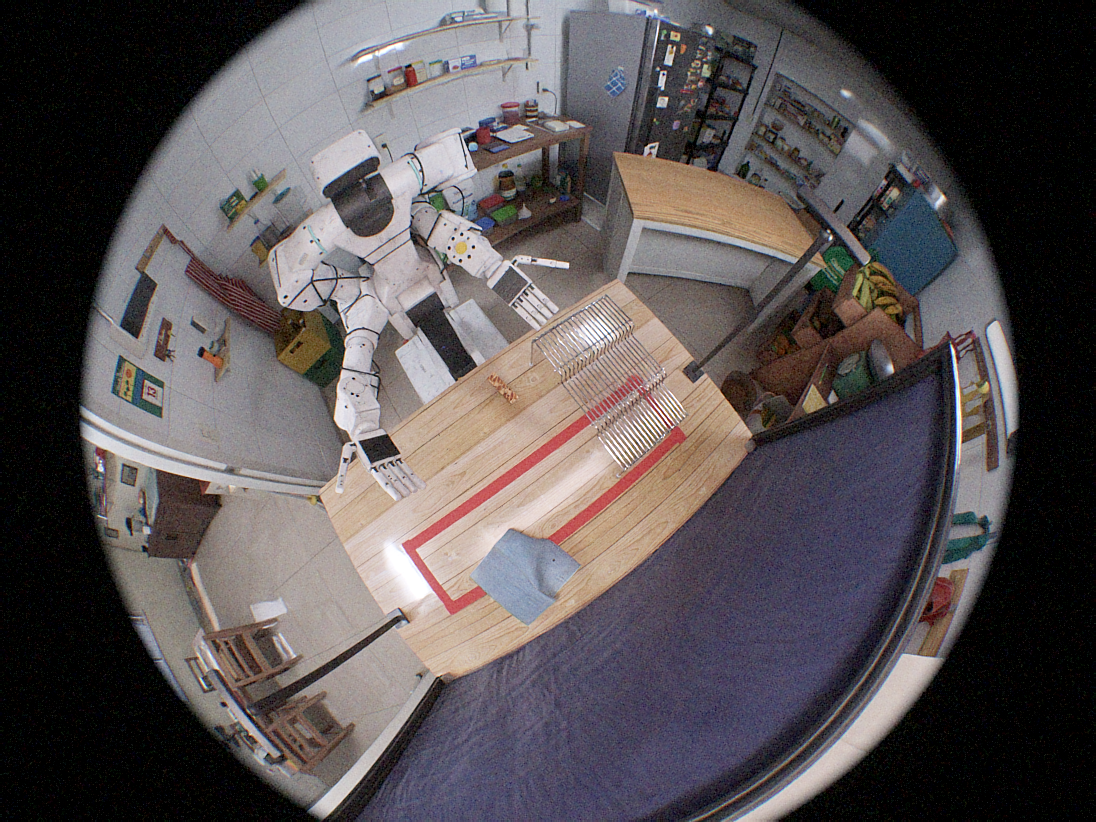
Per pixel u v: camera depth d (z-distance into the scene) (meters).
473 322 1.466
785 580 0.283
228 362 0.690
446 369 1.191
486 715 0.377
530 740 0.259
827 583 0.206
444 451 0.842
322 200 1.077
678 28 0.466
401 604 0.702
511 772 0.186
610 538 0.774
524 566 0.714
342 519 0.771
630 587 0.649
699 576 0.483
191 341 0.534
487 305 1.937
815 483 0.398
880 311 0.682
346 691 1.097
